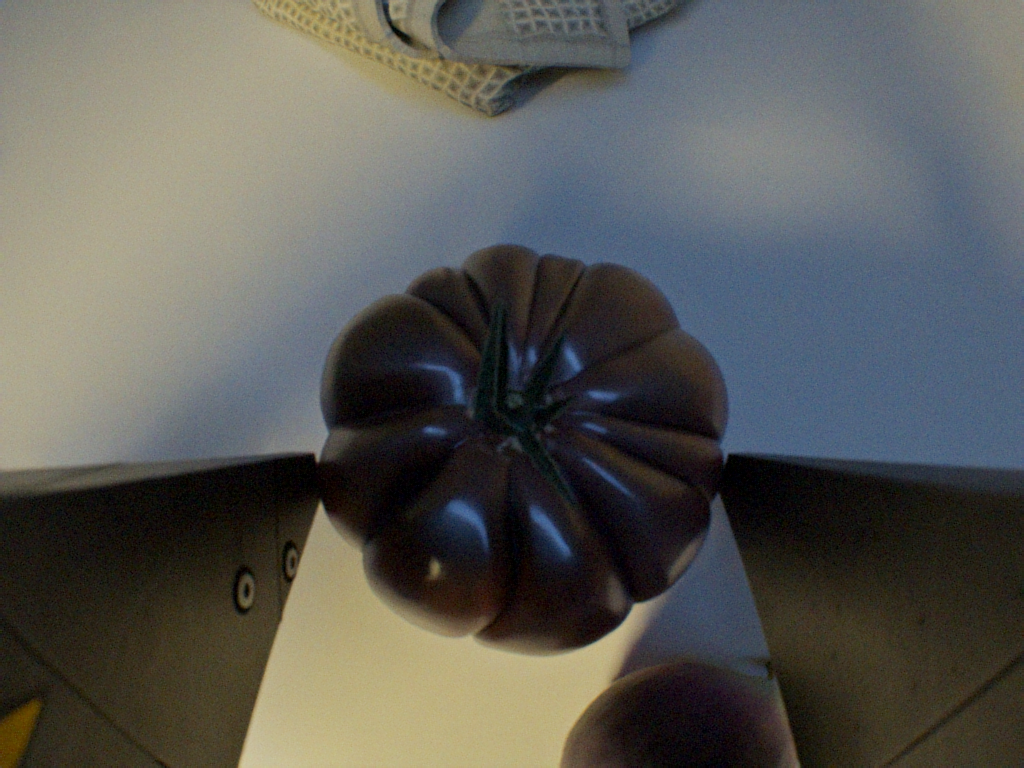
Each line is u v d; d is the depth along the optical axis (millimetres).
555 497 105
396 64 190
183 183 193
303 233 183
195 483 75
